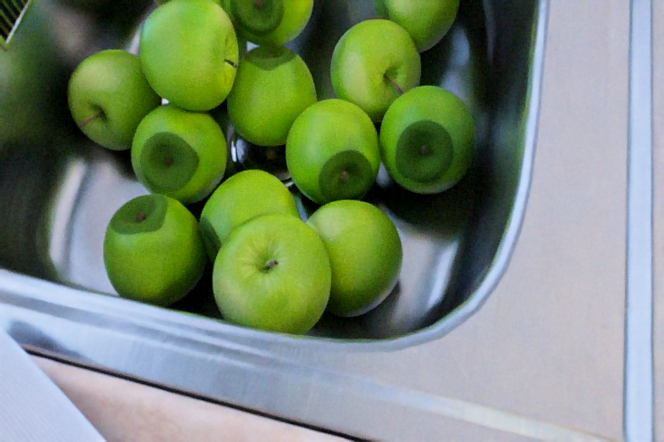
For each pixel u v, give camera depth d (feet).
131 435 0.781
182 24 1.360
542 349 0.892
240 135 1.753
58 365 0.850
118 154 1.759
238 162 1.722
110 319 0.976
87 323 0.958
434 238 1.546
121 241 1.350
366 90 1.535
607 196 0.984
